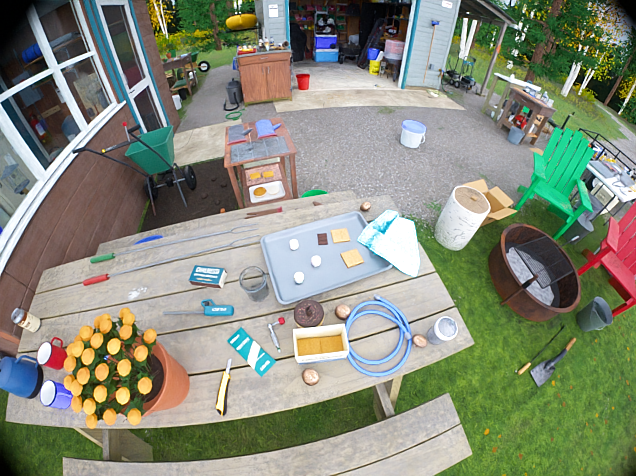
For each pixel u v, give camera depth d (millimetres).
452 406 799
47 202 869
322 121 3184
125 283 752
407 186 2312
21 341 541
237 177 2341
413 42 3658
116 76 1503
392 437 741
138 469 585
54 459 715
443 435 732
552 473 791
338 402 1185
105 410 302
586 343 1293
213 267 773
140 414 322
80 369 284
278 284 778
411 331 693
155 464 613
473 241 1904
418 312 731
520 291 1354
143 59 1991
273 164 2077
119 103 1627
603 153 2540
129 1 1420
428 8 3110
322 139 2839
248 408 551
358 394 1212
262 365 616
